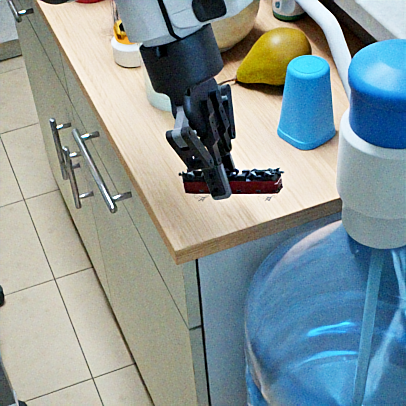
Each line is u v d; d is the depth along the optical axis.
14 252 2.122
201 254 0.948
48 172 2.337
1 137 2.474
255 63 1.097
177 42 0.775
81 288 2.013
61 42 1.263
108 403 1.772
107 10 1.318
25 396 1.804
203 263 0.974
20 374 1.847
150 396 1.774
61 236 2.149
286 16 1.237
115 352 1.866
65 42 1.262
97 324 1.929
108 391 1.794
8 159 2.398
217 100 0.836
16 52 2.773
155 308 1.259
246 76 1.117
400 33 0.919
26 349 1.895
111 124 1.105
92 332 1.913
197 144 0.804
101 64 1.210
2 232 2.180
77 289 2.012
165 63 0.786
